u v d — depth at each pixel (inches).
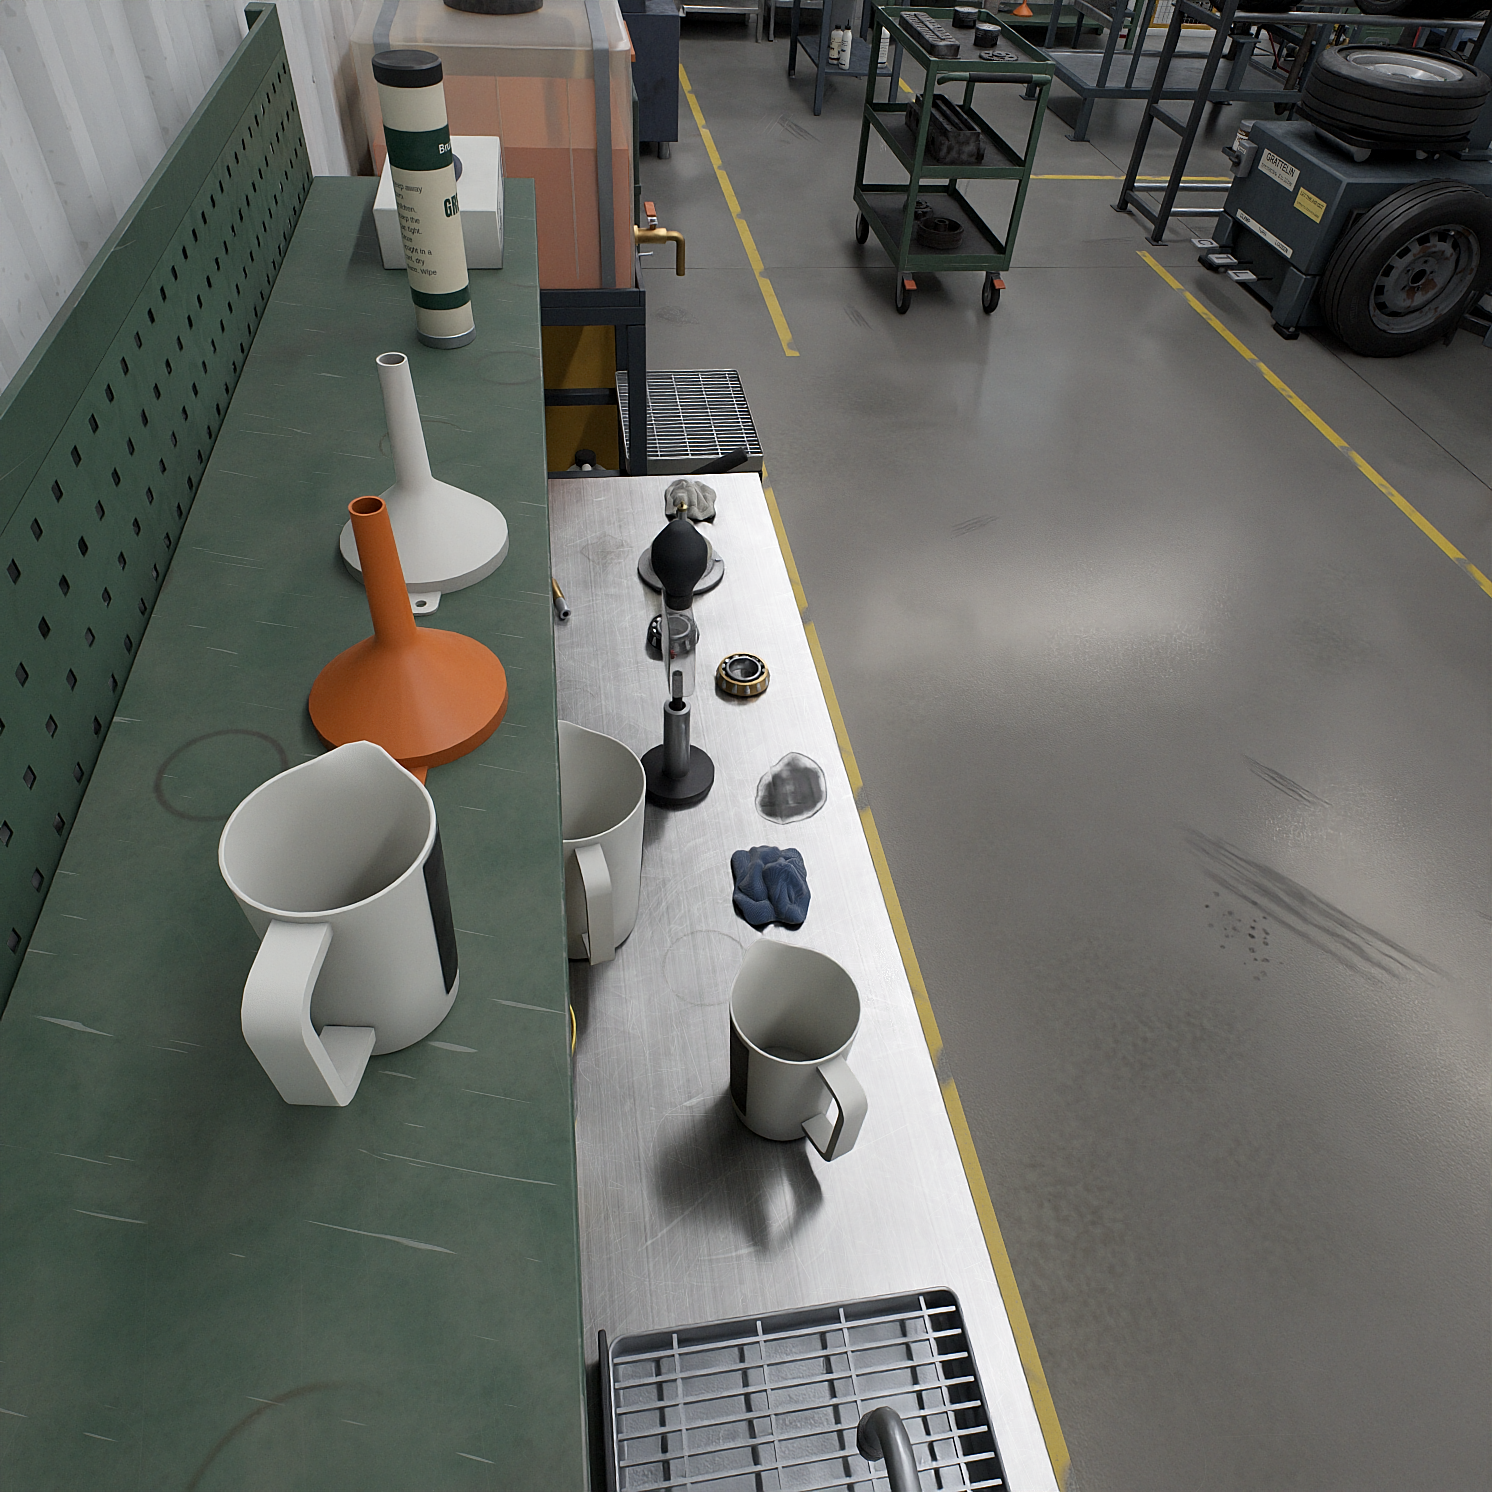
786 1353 32.23
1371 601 122.07
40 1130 18.60
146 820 23.51
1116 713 106.08
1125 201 208.28
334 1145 18.71
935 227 169.56
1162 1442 61.96
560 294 74.89
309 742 25.45
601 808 42.07
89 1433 15.55
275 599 29.11
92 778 24.27
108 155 32.34
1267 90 240.41
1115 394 154.47
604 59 65.59
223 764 24.80
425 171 35.61
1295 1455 61.89
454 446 35.17
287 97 47.71
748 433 91.24
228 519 31.57
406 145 34.99
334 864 20.00
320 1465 15.44
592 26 67.36
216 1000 20.55
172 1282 17.02
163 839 23.18
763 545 61.97
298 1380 16.17
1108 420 148.81
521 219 49.42
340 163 66.93
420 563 29.27
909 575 120.35
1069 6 308.86
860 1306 32.35
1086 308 175.44
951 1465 29.51
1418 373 165.43
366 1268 17.34
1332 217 159.61
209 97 36.96
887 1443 19.16
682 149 220.25
